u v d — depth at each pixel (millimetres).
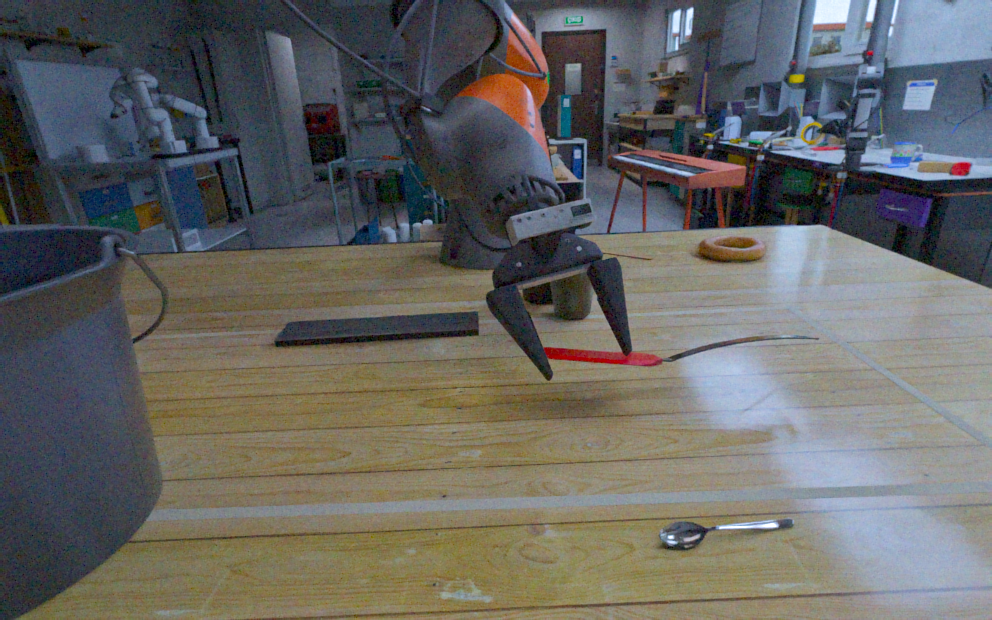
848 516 429
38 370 345
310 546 422
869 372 643
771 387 620
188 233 3886
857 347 706
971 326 752
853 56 3675
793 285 940
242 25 6265
